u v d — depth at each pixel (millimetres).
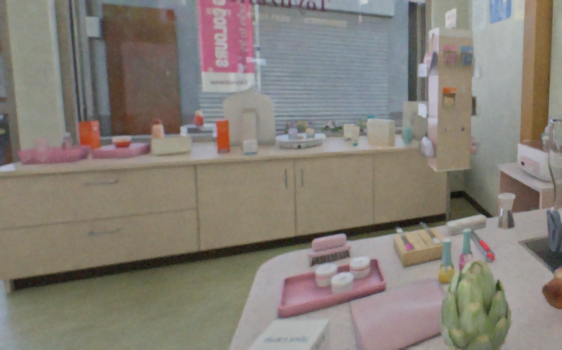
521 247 749
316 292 564
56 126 2016
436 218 2656
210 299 1679
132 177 1820
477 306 393
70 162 1769
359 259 623
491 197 2673
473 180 3005
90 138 1965
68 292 1695
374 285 567
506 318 441
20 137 1957
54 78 1995
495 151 2597
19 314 1536
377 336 457
